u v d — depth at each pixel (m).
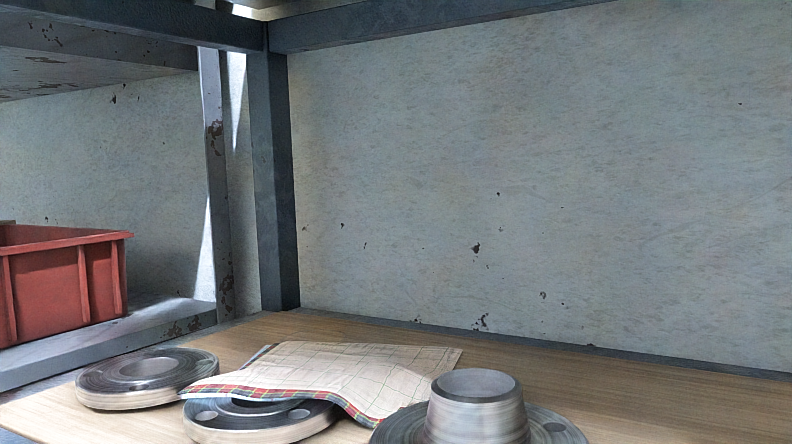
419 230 0.978
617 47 0.785
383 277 1.027
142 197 1.355
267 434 0.515
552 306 0.873
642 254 0.798
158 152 1.307
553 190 0.852
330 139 1.053
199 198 1.253
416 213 0.977
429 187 0.958
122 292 1.094
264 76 0.978
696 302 0.770
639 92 0.777
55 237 1.218
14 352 0.912
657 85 0.765
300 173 1.099
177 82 1.248
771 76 0.699
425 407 0.551
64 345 0.939
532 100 0.853
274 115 0.989
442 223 0.953
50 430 0.582
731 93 0.722
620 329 0.825
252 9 1.114
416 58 0.944
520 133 0.868
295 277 1.046
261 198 1.014
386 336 0.853
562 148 0.838
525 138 0.865
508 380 0.496
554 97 0.836
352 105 1.019
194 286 1.295
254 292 1.199
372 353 0.765
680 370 0.682
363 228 1.037
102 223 1.450
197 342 0.856
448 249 0.953
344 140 1.037
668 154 0.767
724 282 0.750
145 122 1.319
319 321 0.945
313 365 0.728
